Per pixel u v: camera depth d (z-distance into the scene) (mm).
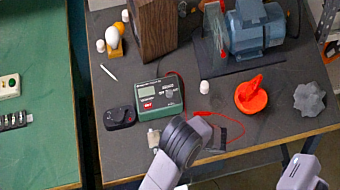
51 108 1661
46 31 1805
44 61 1746
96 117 1701
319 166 955
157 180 1025
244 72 1778
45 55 1757
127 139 1664
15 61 1748
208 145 1120
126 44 1835
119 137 1667
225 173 2250
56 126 1631
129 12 1729
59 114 1651
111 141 1661
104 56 1813
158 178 1024
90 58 1809
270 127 1679
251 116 1699
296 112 1704
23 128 1628
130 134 1672
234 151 1646
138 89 1685
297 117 1695
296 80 1761
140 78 1770
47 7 1855
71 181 1545
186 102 1725
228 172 2252
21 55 1759
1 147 1597
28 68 1734
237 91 1710
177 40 1841
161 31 1682
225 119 1695
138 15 1568
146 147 1651
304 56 1807
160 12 1602
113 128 1662
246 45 1716
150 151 1644
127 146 1653
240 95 1659
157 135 1637
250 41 1709
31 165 1569
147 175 1037
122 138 1666
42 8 1854
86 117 2402
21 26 1817
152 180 1030
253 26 1672
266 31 1704
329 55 2252
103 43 1804
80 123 2375
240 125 1684
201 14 1895
